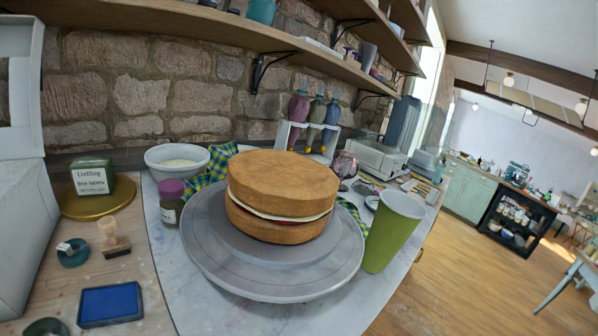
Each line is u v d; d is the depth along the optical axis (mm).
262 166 245
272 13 428
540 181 3827
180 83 523
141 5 202
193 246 198
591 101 1102
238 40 473
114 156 401
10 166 128
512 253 1858
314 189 221
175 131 576
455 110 6070
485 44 1854
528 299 1036
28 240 116
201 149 497
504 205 2163
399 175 974
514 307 982
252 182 203
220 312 203
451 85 3777
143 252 242
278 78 761
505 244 2003
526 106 1440
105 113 390
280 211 203
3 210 82
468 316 983
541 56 1247
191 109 588
